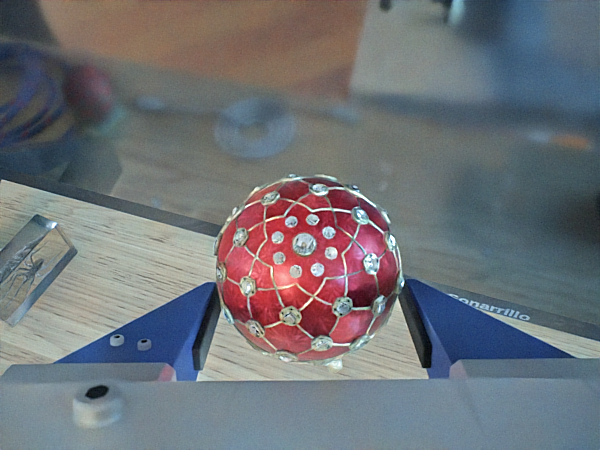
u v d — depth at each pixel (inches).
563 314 10.87
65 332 14.80
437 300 4.93
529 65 6.77
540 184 8.30
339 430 2.54
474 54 6.91
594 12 6.00
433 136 8.25
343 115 8.54
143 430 2.57
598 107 6.92
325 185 4.64
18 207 17.53
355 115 8.45
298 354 4.59
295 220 4.33
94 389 2.70
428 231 10.19
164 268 15.86
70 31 9.13
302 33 7.55
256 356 14.11
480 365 3.57
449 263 10.79
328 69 7.91
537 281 10.28
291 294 4.25
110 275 15.81
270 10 7.43
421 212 9.81
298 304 4.26
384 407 2.69
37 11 9.01
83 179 13.19
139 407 2.73
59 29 9.18
